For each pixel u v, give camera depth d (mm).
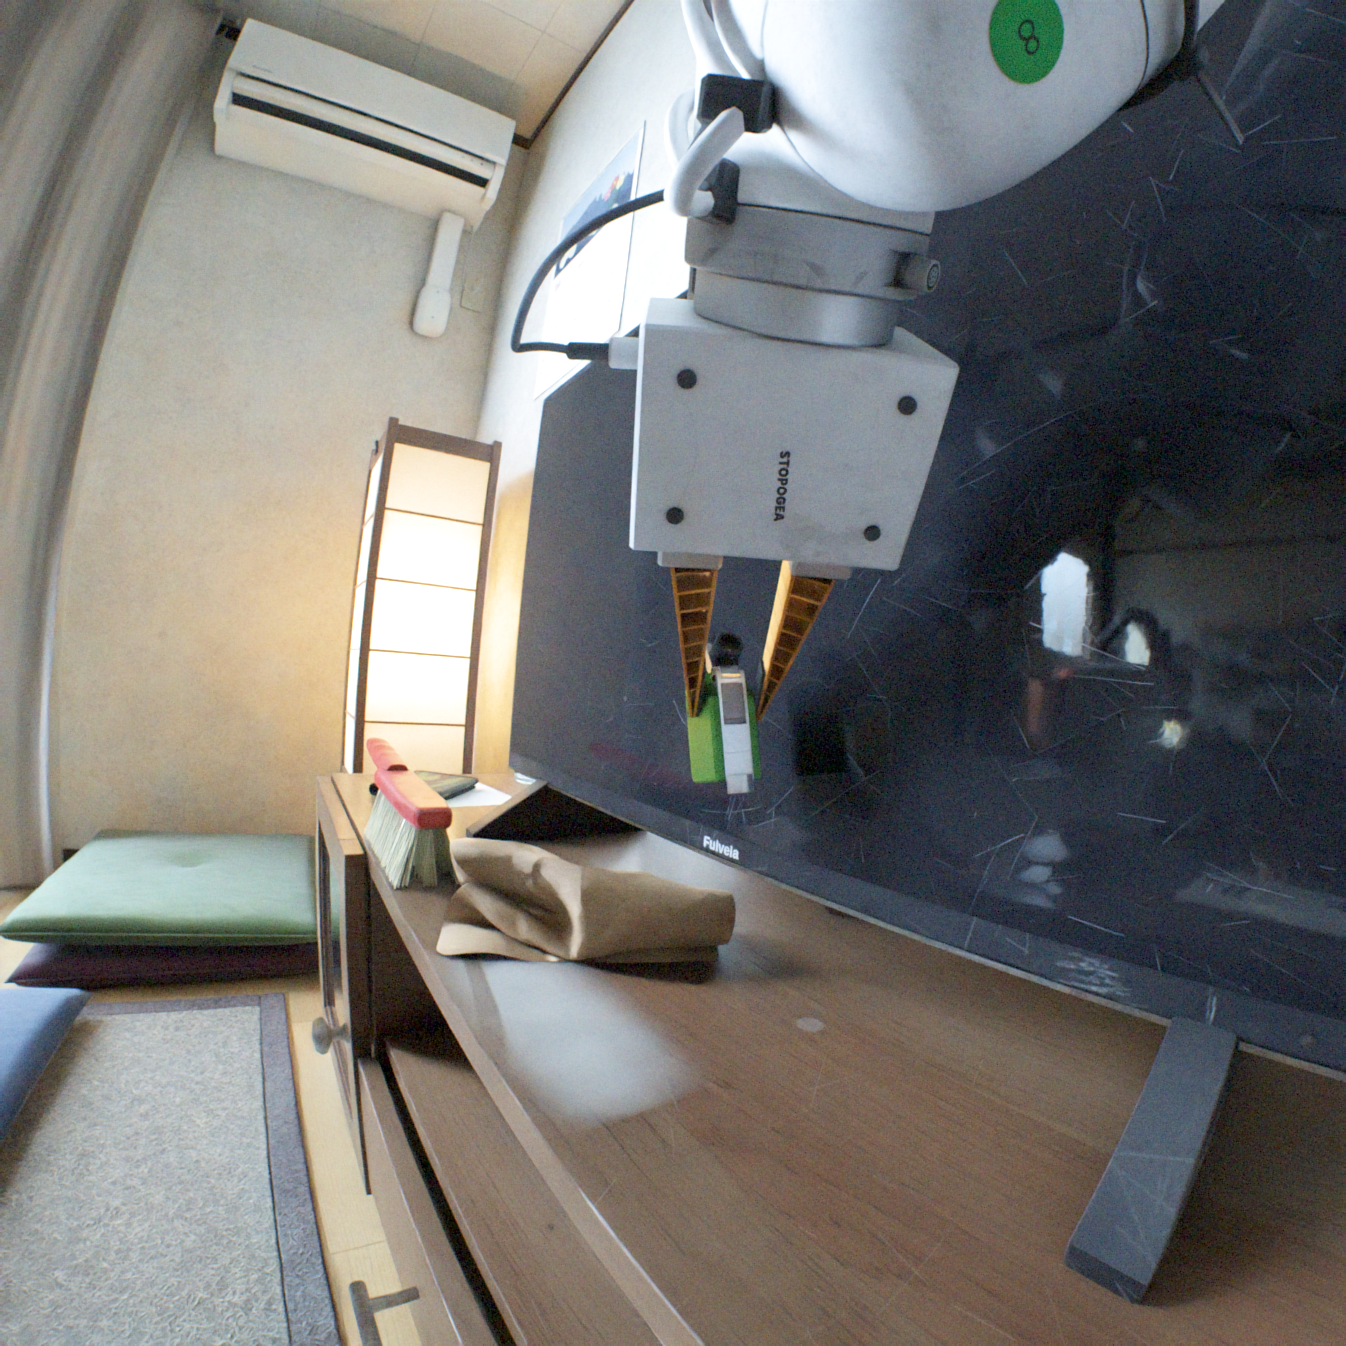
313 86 1117
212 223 1206
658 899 323
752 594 360
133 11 904
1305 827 138
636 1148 177
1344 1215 110
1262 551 153
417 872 431
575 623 546
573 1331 224
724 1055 238
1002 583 234
